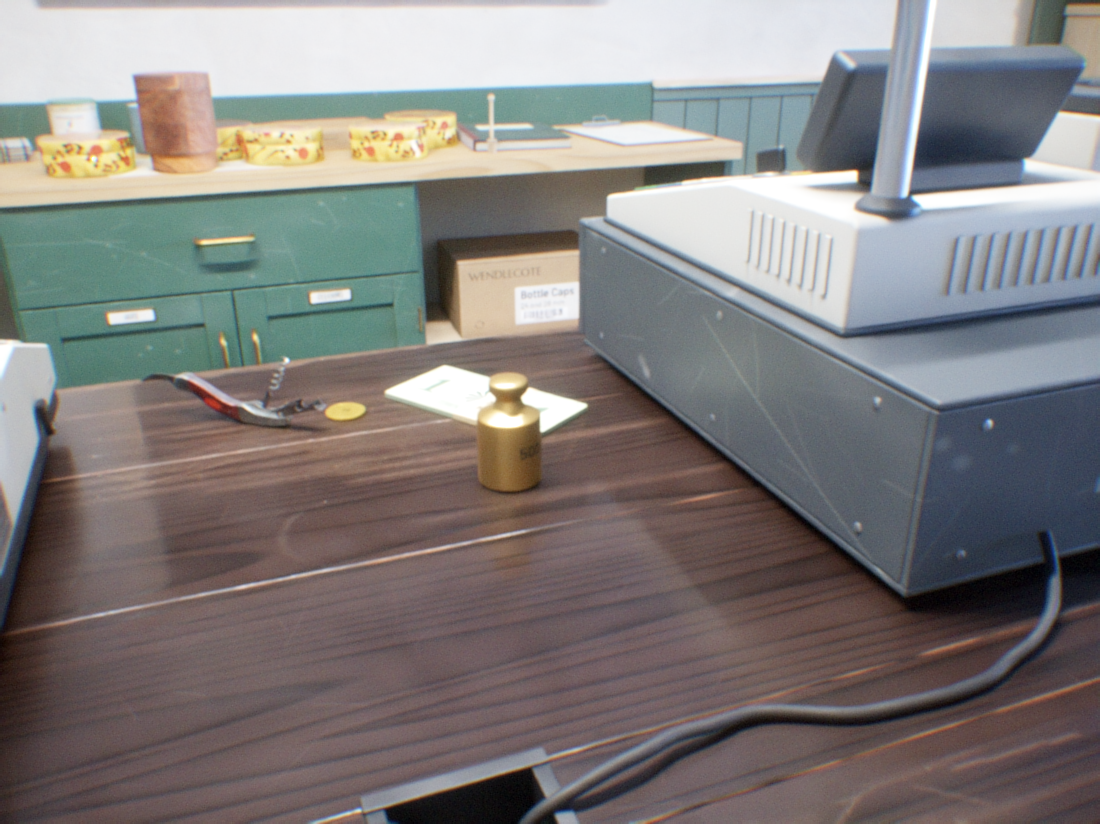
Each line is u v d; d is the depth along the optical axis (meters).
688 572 0.495
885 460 0.458
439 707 0.401
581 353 0.805
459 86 2.182
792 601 0.471
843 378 0.479
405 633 0.448
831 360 0.486
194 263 1.704
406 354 0.804
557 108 2.267
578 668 0.424
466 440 0.645
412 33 2.102
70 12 1.861
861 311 0.497
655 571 0.496
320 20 2.026
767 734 0.385
